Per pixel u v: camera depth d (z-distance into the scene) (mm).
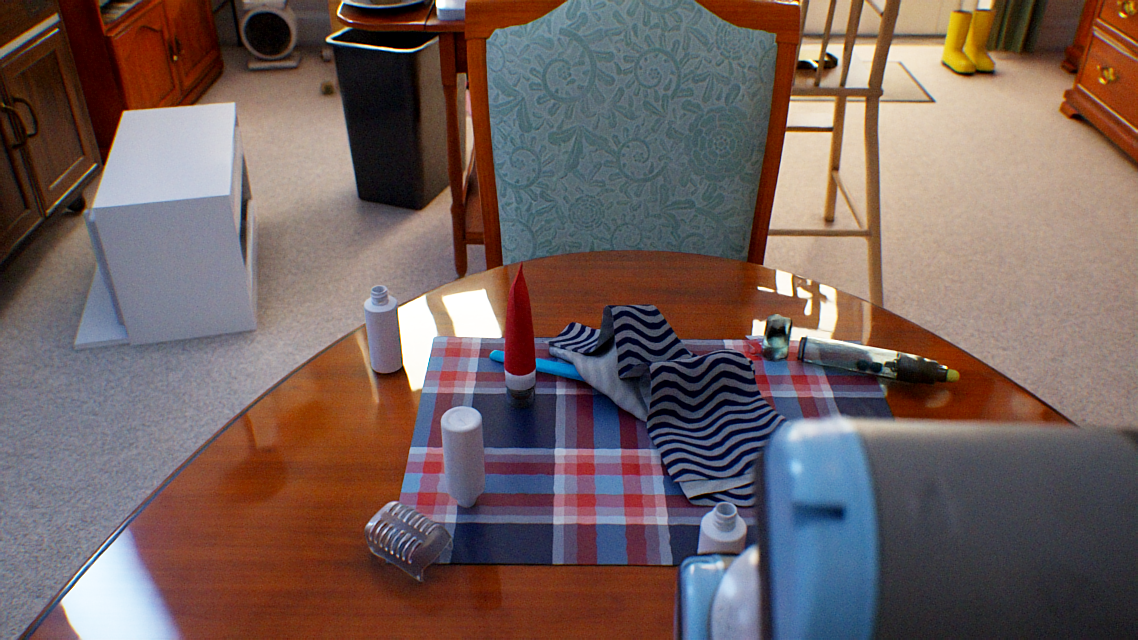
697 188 1314
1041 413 944
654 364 900
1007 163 3287
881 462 271
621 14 1258
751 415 916
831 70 2367
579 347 1016
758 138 1302
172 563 775
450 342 1037
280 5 3916
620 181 1313
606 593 753
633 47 1265
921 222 2918
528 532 805
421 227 2868
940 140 3450
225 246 2272
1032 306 2525
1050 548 258
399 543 753
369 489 848
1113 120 3366
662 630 724
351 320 2446
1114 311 2507
